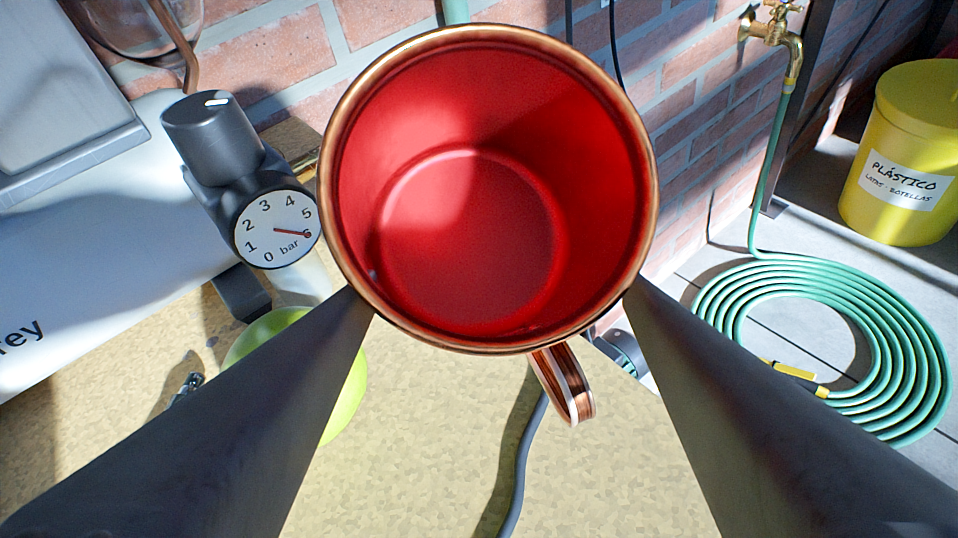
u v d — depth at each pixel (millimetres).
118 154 248
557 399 160
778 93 1239
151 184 265
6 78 212
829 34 1256
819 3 1081
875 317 1196
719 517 88
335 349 119
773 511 71
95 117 238
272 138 479
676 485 225
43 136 229
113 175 259
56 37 215
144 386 306
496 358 282
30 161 231
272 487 86
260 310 324
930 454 997
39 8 208
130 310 284
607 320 1269
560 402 159
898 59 1727
